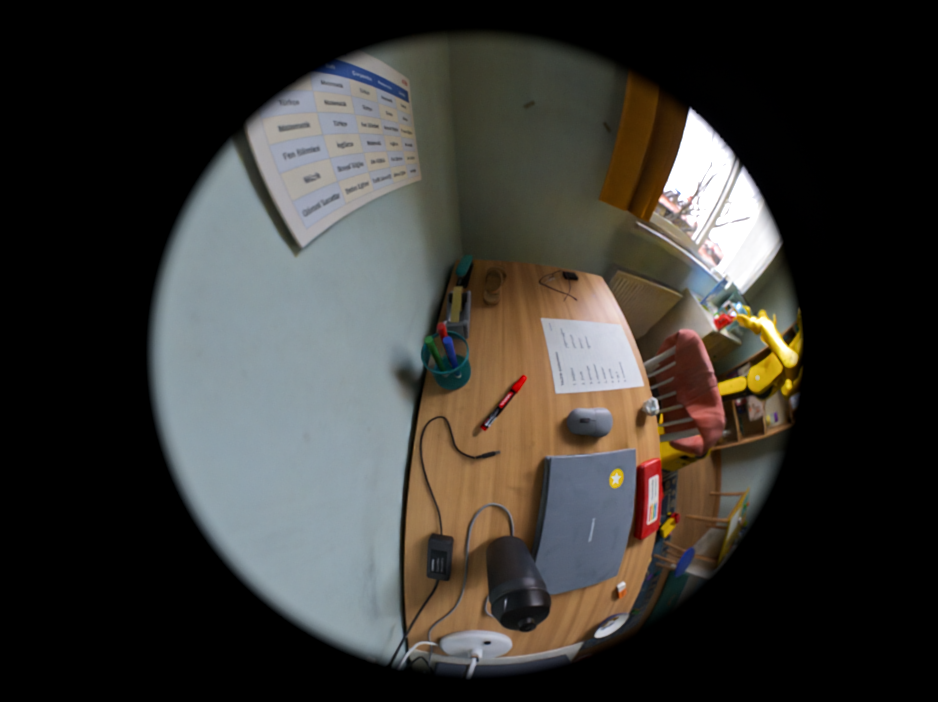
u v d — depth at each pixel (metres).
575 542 0.157
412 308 0.302
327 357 0.119
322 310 0.109
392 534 0.177
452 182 0.420
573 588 0.092
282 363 0.073
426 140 0.175
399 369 0.268
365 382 0.178
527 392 0.334
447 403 0.327
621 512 0.169
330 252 0.102
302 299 0.086
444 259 0.482
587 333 0.403
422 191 0.241
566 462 0.241
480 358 0.375
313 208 0.063
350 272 0.134
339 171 0.065
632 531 0.147
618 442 0.264
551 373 0.353
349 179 0.080
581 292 0.487
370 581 0.076
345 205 0.091
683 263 0.474
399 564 0.160
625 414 0.292
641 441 0.254
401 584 0.132
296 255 0.070
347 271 0.130
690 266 0.459
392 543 0.167
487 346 0.390
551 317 0.431
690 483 0.484
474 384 0.346
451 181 0.407
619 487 0.198
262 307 0.054
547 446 0.279
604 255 0.659
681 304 0.647
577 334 0.402
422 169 0.210
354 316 0.152
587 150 0.260
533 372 0.355
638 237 0.499
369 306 0.176
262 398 0.055
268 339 0.061
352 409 0.152
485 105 0.180
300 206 0.052
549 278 0.519
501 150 0.341
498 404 0.324
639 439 0.258
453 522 0.213
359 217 0.122
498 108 0.188
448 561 0.153
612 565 0.102
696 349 0.291
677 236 0.396
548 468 0.246
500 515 0.219
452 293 0.403
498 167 0.405
